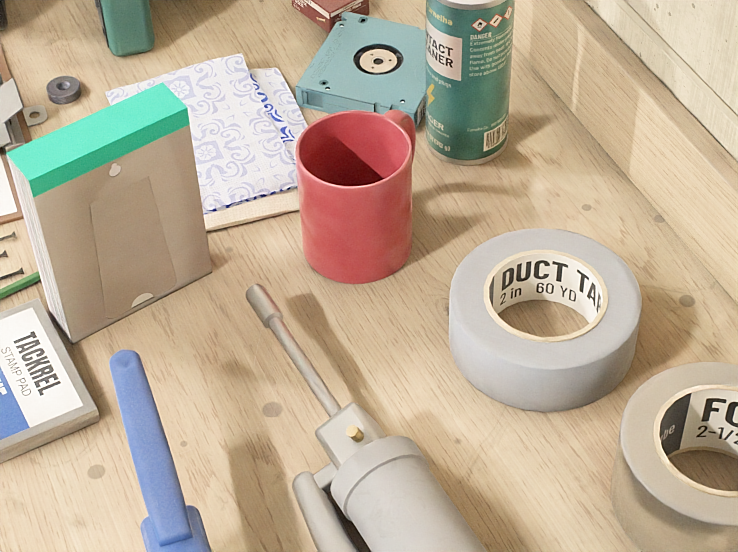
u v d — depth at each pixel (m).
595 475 0.940
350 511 0.888
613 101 1.108
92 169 0.941
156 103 0.961
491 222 1.100
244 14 1.286
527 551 0.903
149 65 1.242
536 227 1.095
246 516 0.928
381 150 1.063
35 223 0.953
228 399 0.993
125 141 0.943
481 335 0.963
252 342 1.027
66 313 1.008
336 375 1.004
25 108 1.206
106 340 1.033
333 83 1.184
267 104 1.187
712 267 1.050
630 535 0.902
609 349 0.951
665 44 1.051
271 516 0.927
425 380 0.998
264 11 1.288
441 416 0.977
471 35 1.052
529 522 0.918
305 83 1.185
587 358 0.946
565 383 0.953
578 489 0.933
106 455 0.964
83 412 0.972
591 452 0.953
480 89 1.089
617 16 1.103
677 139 1.036
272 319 0.994
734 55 0.972
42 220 0.942
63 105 1.210
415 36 1.222
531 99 1.195
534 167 1.139
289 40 1.259
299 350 0.975
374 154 1.070
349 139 1.063
